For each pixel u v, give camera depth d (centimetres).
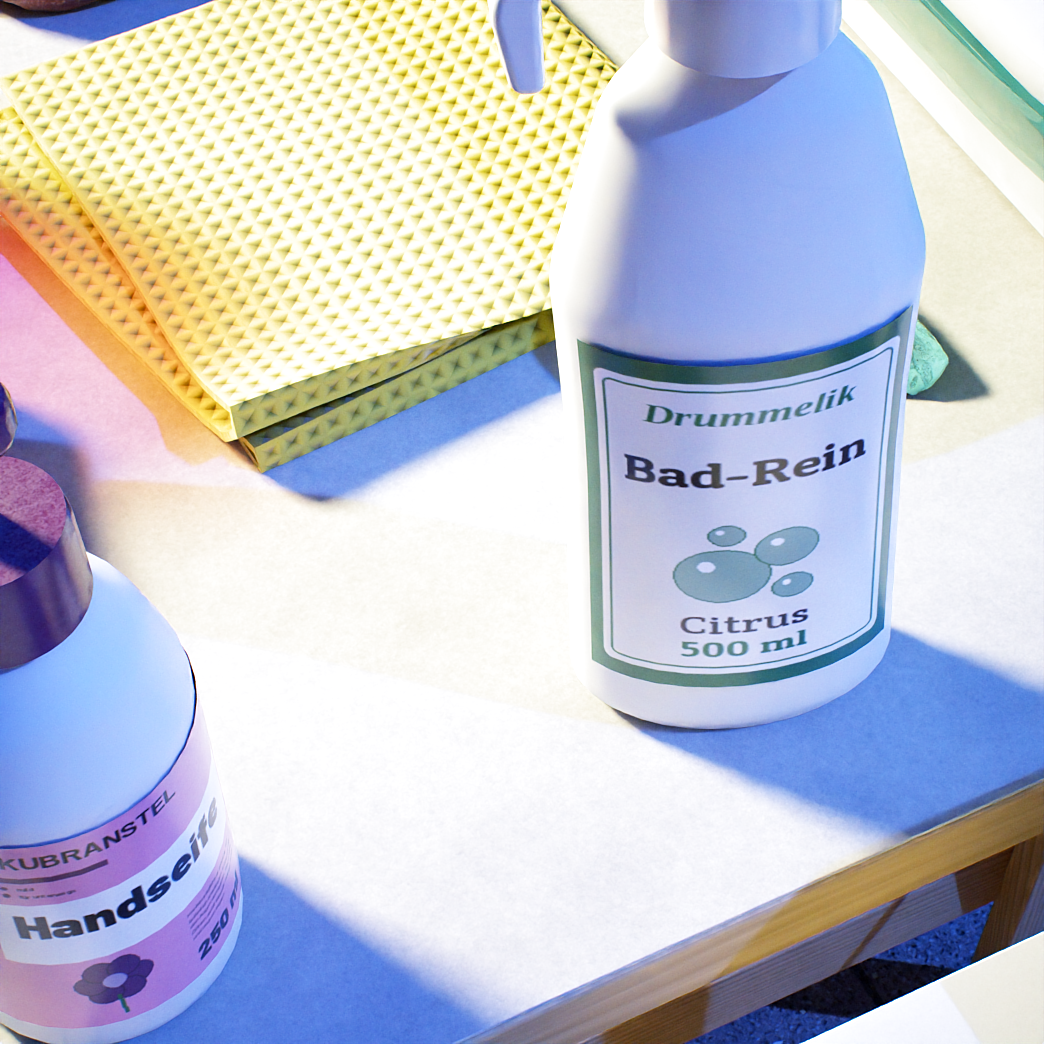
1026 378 63.9
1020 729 57.0
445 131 69.2
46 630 45.1
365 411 63.7
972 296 65.9
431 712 58.0
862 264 47.3
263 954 54.1
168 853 49.2
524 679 58.5
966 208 68.0
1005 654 58.4
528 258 65.7
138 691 46.9
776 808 55.9
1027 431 62.8
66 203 68.4
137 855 48.4
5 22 75.0
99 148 69.3
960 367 64.3
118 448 63.7
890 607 56.7
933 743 56.8
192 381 63.9
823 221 46.3
